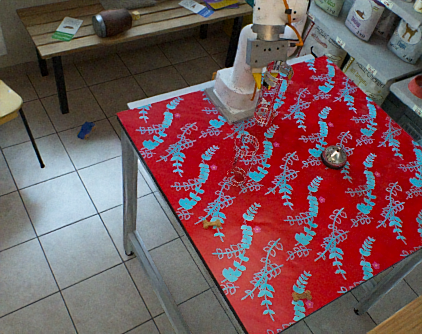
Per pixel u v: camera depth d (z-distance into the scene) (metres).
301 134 1.470
